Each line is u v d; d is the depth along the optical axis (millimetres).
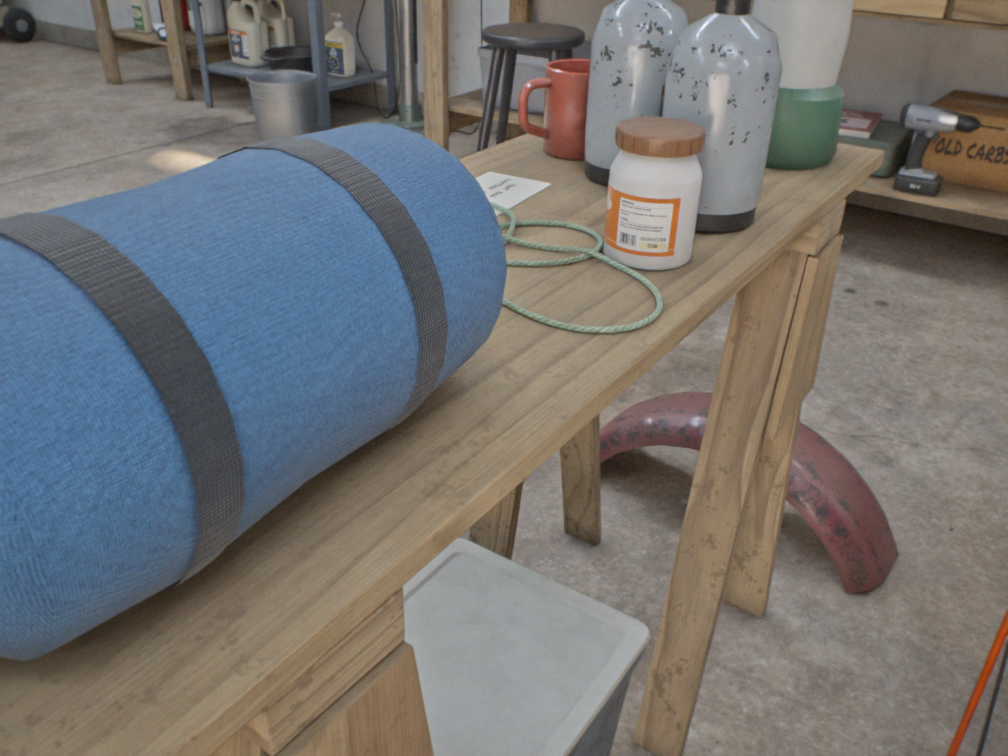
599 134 912
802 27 937
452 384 576
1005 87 2790
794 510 1666
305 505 465
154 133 3808
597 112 905
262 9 4166
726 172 787
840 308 2437
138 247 351
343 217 420
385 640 446
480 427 533
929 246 2854
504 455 508
